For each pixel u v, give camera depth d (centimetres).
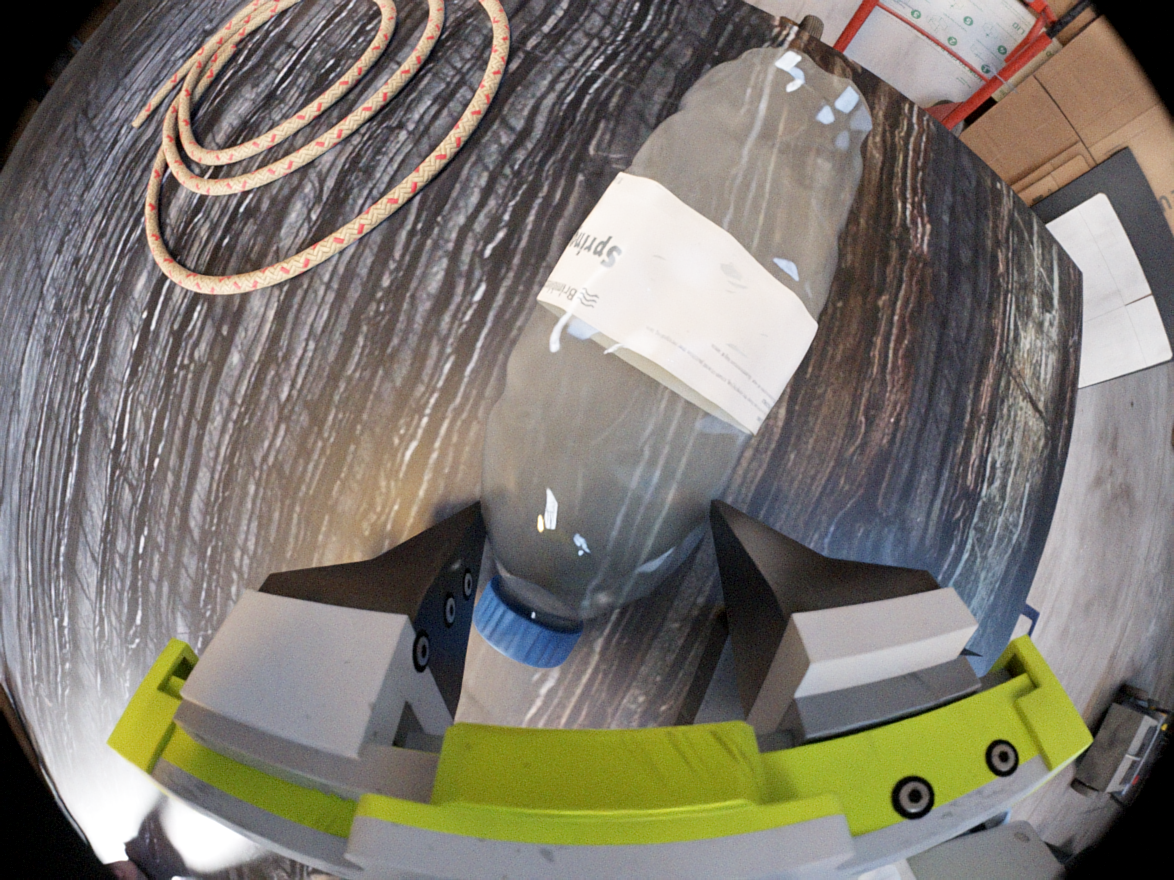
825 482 15.7
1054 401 16.9
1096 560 93.3
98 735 12.4
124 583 13.6
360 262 15.3
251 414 14.7
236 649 5.8
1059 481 16.7
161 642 13.6
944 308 16.6
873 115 17.2
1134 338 63.2
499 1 16.4
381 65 15.9
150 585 13.8
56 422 13.7
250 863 12.7
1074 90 44.7
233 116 15.3
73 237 14.2
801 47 17.2
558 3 16.6
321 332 15.0
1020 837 5.5
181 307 14.7
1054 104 52.6
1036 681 5.3
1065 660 90.5
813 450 15.8
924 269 16.7
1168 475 100.8
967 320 16.7
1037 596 90.5
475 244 15.5
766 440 15.7
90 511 13.6
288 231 15.2
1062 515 92.6
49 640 12.5
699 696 13.9
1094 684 91.3
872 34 79.7
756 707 8.2
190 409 14.5
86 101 14.6
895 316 16.4
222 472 14.4
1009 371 16.7
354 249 15.3
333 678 5.8
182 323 14.6
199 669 5.2
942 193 17.1
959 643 6.3
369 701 5.5
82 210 14.4
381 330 15.2
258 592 7.1
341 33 15.9
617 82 16.3
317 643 6.3
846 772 5.1
